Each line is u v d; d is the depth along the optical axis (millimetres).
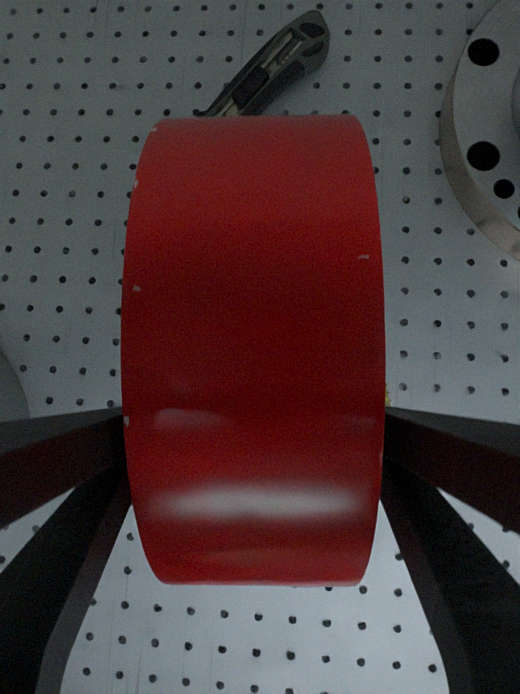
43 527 98
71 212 452
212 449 99
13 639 80
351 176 105
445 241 423
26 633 80
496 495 69
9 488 67
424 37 449
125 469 111
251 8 466
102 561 100
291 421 97
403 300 419
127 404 98
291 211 102
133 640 399
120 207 449
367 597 391
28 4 485
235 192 104
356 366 96
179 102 458
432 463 88
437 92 441
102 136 460
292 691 391
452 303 416
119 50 470
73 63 472
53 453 79
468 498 76
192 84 460
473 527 393
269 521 106
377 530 397
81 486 107
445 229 424
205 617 398
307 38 437
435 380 408
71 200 454
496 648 79
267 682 388
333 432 98
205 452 99
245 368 96
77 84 469
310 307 96
